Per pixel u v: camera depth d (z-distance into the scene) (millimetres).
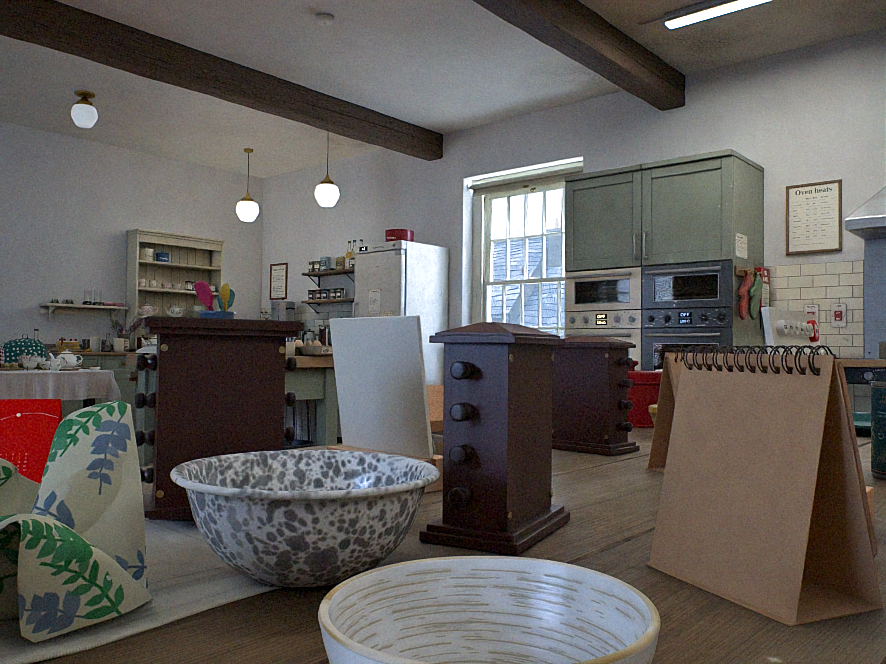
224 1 4298
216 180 8301
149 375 2731
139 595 348
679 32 4649
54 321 6981
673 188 4788
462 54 5035
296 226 8336
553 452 952
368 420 737
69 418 404
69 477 380
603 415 944
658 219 4851
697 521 428
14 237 6725
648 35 4699
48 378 4995
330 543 371
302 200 8277
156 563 443
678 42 4800
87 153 7225
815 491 401
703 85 5283
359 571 396
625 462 872
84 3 4339
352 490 363
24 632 309
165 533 515
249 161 7997
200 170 8151
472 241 6828
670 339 4768
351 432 759
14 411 528
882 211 4107
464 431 501
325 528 367
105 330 7345
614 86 5612
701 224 4660
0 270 6636
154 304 7720
